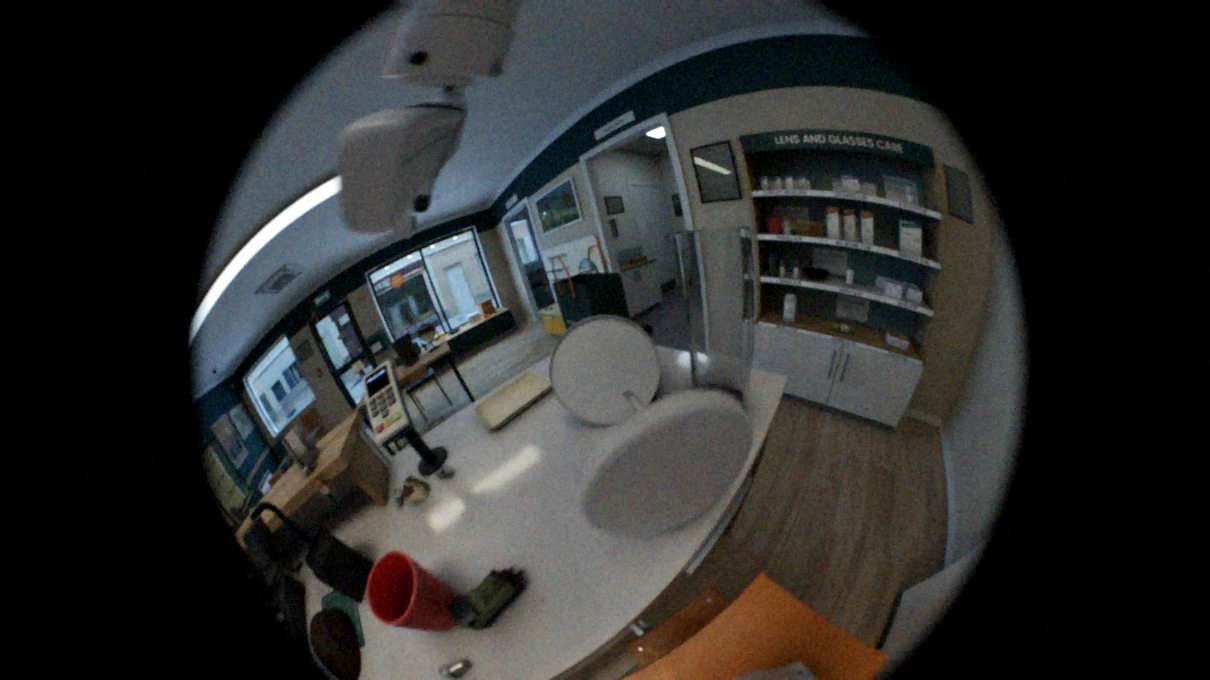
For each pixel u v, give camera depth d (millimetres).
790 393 1362
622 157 2915
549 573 218
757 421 350
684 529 241
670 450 172
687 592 681
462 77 60
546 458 397
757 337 1392
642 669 139
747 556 733
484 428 508
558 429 458
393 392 337
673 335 2767
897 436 761
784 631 123
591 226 2360
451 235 3699
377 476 346
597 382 426
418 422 2369
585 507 175
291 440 176
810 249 1053
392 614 91
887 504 522
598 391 429
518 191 2927
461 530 279
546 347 3364
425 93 510
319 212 750
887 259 659
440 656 86
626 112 1295
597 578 207
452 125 118
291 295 1315
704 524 238
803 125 605
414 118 51
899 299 597
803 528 720
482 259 4303
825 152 619
